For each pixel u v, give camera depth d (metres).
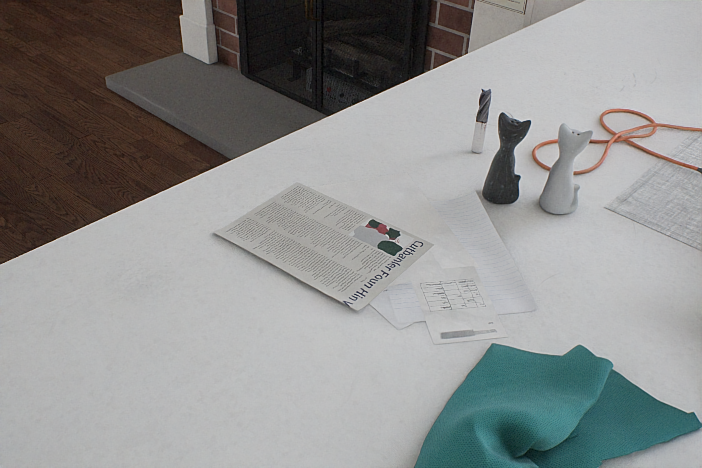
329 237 0.803
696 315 0.719
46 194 2.168
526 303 0.722
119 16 3.439
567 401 0.592
